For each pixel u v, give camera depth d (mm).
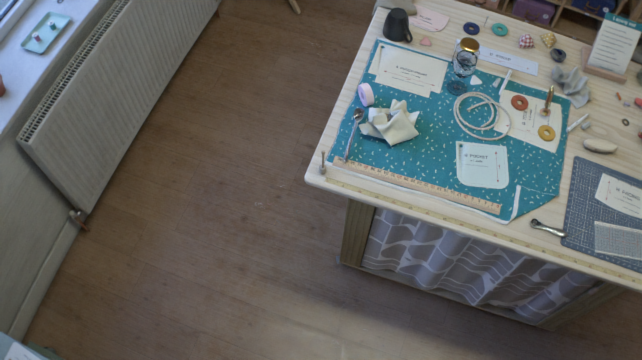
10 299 2007
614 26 1583
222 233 2396
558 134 1577
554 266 1583
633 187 1488
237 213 2443
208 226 2411
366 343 2166
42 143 1823
